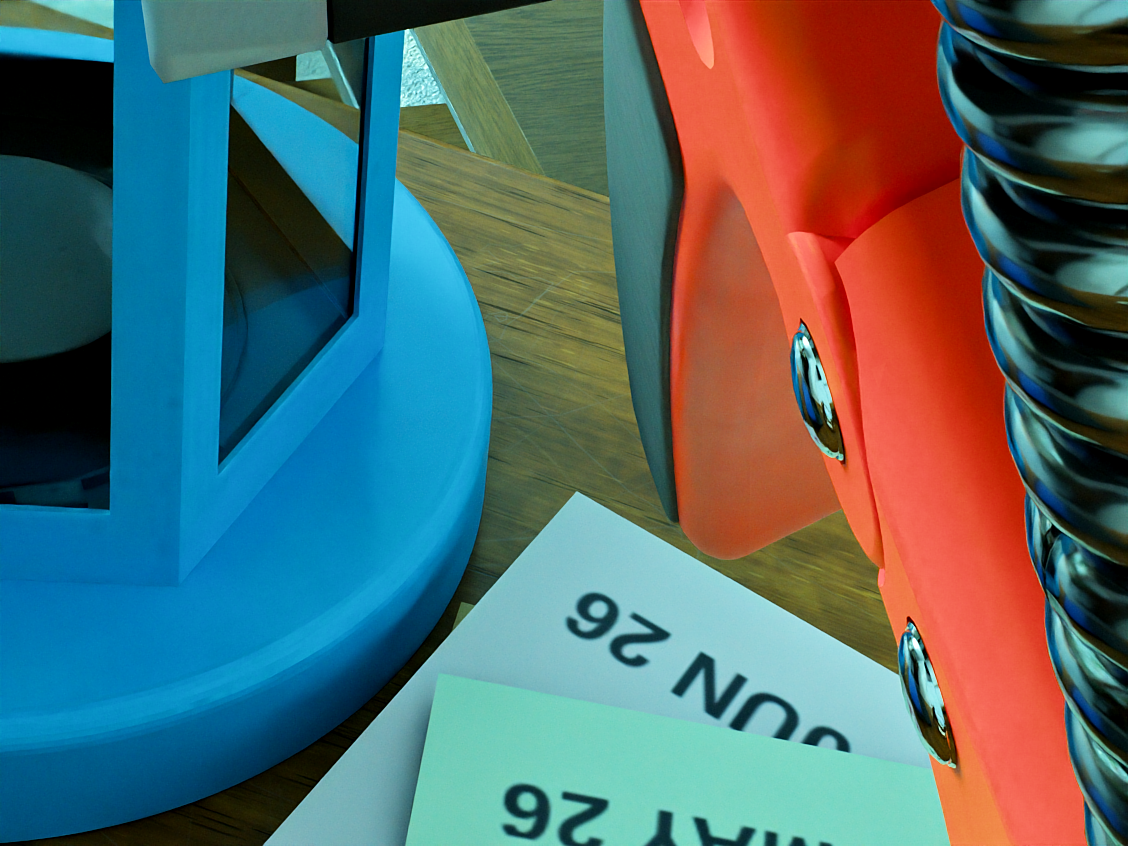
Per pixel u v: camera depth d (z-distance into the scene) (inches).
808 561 13.56
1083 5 2.28
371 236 12.84
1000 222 2.54
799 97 3.97
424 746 11.56
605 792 11.34
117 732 11.24
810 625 12.58
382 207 12.87
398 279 13.83
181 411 11.38
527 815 11.17
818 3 3.96
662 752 11.58
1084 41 2.29
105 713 11.21
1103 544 2.58
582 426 14.08
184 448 11.49
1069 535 2.64
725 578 12.73
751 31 4.01
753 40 4.02
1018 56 2.37
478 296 14.80
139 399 11.32
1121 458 2.52
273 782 11.81
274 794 11.76
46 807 11.28
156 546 11.70
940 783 4.14
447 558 12.64
